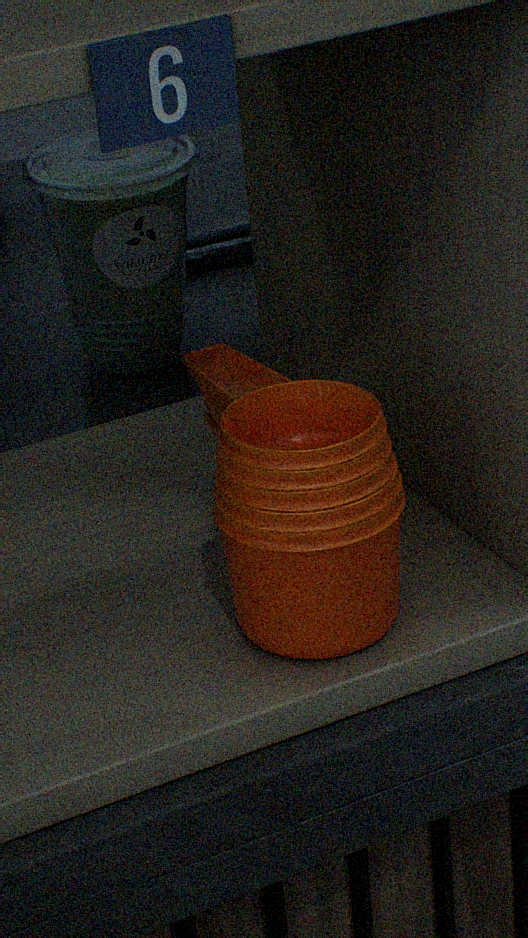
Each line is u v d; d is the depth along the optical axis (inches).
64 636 34.00
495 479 34.38
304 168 37.92
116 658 33.23
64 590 35.37
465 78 31.63
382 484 31.54
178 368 45.19
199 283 49.63
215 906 31.91
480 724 32.87
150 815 30.58
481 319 33.28
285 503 31.08
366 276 36.77
